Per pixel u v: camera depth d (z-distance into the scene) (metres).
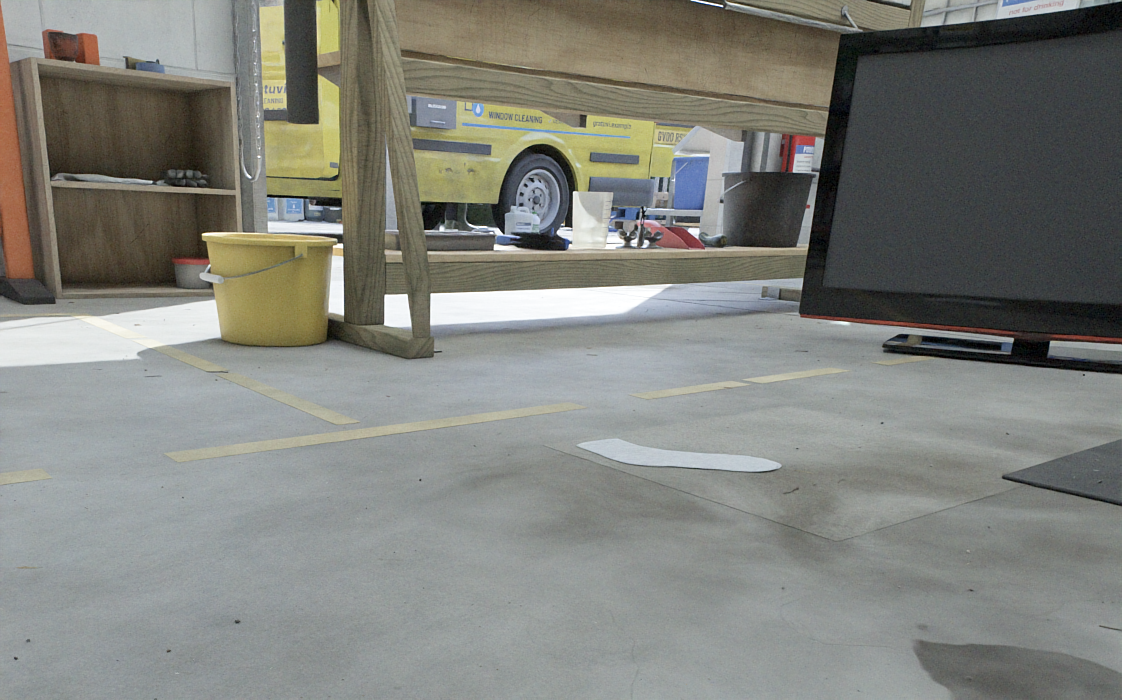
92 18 2.901
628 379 1.826
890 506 1.082
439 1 2.101
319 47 5.058
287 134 5.310
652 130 7.905
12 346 1.915
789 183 2.979
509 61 2.248
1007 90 2.134
